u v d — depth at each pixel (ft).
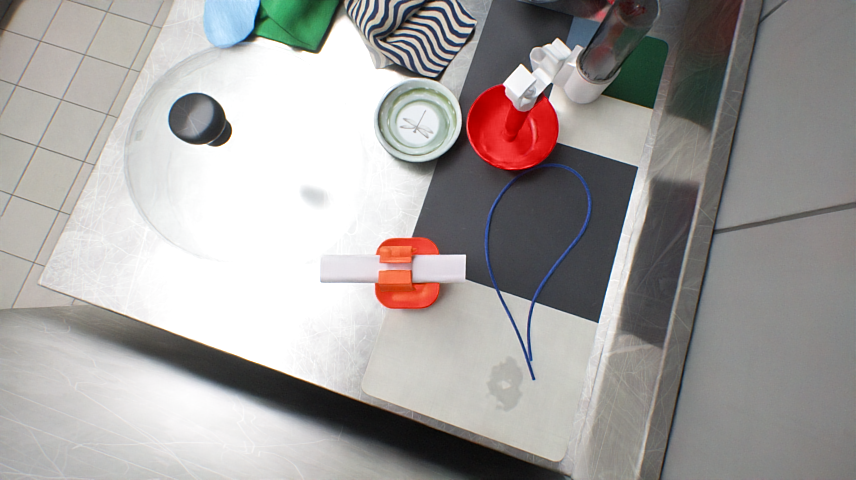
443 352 1.227
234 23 1.386
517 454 1.183
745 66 1.029
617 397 1.049
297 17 1.354
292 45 1.419
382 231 1.305
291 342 1.250
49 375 0.901
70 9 4.838
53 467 0.639
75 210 1.337
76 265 1.305
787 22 0.948
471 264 1.271
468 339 1.232
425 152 1.308
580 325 1.233
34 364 0.926
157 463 0.729
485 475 1.135
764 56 0.994
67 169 4.487
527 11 1.421
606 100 1.358
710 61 1.132
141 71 1.420
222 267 1.295
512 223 1.291
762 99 0.948
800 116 0.812
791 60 0.892
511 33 1.408
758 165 0.889
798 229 0.729
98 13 4.822
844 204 0.662
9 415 0.725
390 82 1.395
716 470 0.738
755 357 0.733
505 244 1.280
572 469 1.173
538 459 1.179
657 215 1.152
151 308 1.276
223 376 1.215
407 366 1.222
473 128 1.290
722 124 1.003
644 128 1.338
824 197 0.697
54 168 4.492
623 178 1.310
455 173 1.324
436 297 1.216
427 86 1.324
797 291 0.690
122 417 0.834
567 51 0.926
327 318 1.261
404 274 0.911
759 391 0.702
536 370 1.213
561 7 1.433
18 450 0.650
